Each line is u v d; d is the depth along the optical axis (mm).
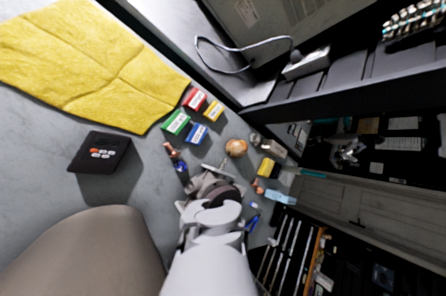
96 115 244
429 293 1086
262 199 672
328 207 1943
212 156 436
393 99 239
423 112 1767
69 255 135
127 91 271
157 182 330
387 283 1186
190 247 103
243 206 572
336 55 327
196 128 365
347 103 283
